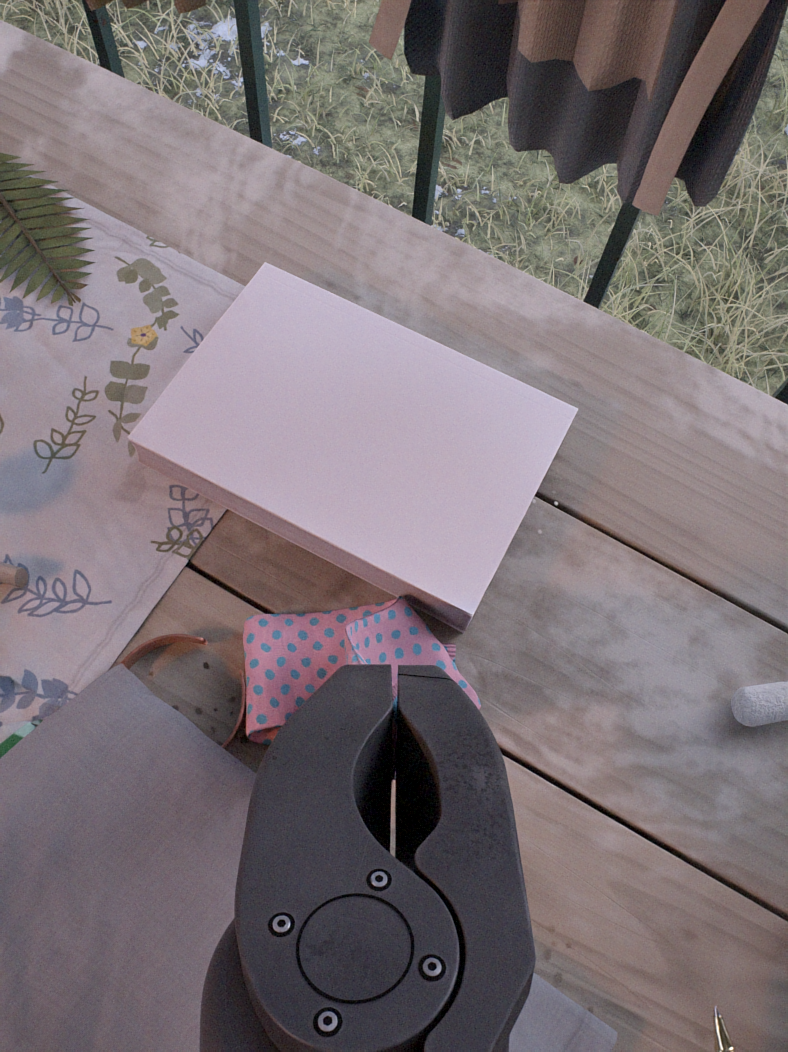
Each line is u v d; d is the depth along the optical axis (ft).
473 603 1.279
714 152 1.090
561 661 1.348
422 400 1.417
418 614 1.364
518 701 1.319
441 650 1.298
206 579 1.367
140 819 1.135
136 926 1.084
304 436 1.373
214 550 1.386
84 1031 1.027
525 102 1.137
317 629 1.329
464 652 1.344
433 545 1.311
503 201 5.296
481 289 1.628
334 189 1.705
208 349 1.428
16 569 1.293
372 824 0.796
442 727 0.738
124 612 1.330
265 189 1.695
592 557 1.422
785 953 1.197
